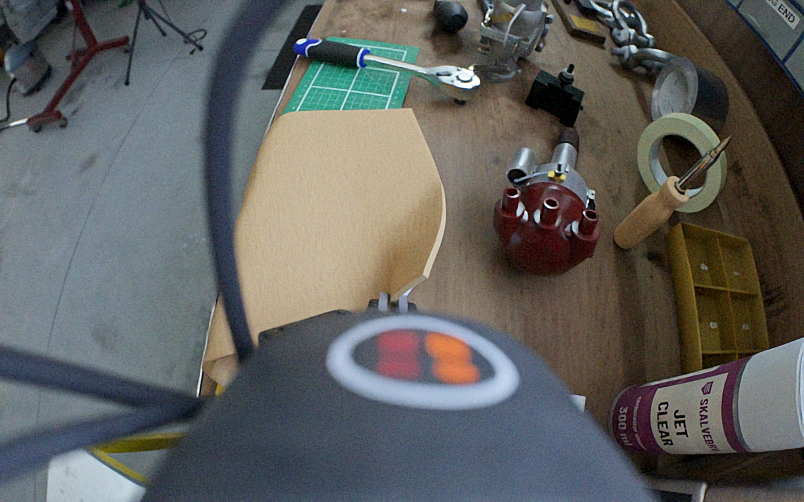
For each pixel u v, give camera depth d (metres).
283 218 0.264
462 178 0.369
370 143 0.310
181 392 0.056
